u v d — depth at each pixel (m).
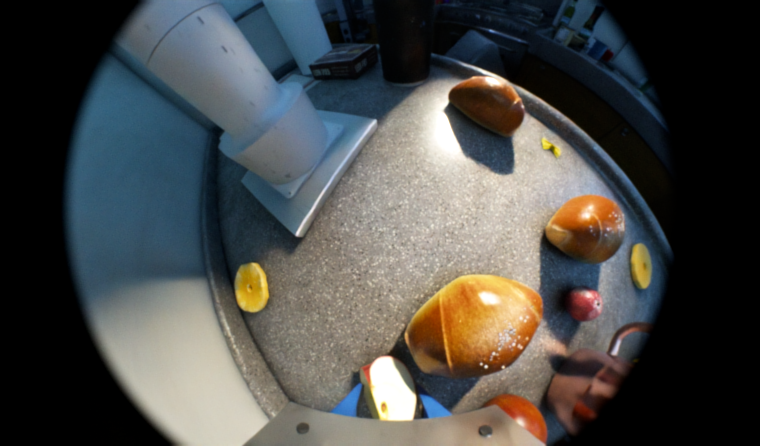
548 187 0.116
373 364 0.090
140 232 0.077
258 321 0.136
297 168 0.154
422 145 0.169
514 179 0.130
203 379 0.053
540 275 0.093
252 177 0.200
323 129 0.166
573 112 0.320
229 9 0.151
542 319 0.077
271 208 0.168
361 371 0.093
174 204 0.145
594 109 0.225
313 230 0.162
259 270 0.152
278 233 0.171
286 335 0.125
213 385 0.056
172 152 0.177
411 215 0.144
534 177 0.124
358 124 0.183
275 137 0.111
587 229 0.058
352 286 0.133
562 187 0.110
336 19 1.388
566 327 0.064
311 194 0.160
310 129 0.140
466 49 0.520
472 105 0.142
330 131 0.183
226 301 0.135
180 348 0.057
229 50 0.053
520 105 0.106
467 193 0.139
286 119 0.109
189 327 0.079
